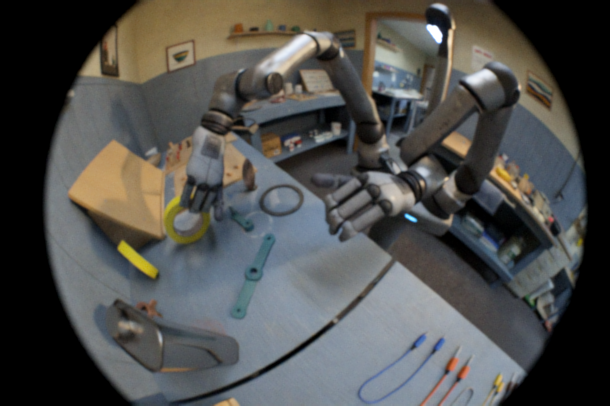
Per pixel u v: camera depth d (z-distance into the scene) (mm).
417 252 1283
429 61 3215
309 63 1720
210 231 369
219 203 273
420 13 594
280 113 1276
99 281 110
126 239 259
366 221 193
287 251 342
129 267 253
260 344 208
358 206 196
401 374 156
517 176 635
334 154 2376
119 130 351
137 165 392
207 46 862
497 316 653
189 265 299
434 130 238
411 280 287
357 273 307
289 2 892
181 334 98
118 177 261
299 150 1808
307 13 1118
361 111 494
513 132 636
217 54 997
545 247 319
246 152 638
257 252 337
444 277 1083
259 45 1192
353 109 499
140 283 235
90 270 92
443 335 191
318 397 140
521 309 535
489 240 893
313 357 197
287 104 1262
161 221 355
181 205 227
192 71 953
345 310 994
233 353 173
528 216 472
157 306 212
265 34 1077
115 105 278
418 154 282
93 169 154
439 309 232
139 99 621
